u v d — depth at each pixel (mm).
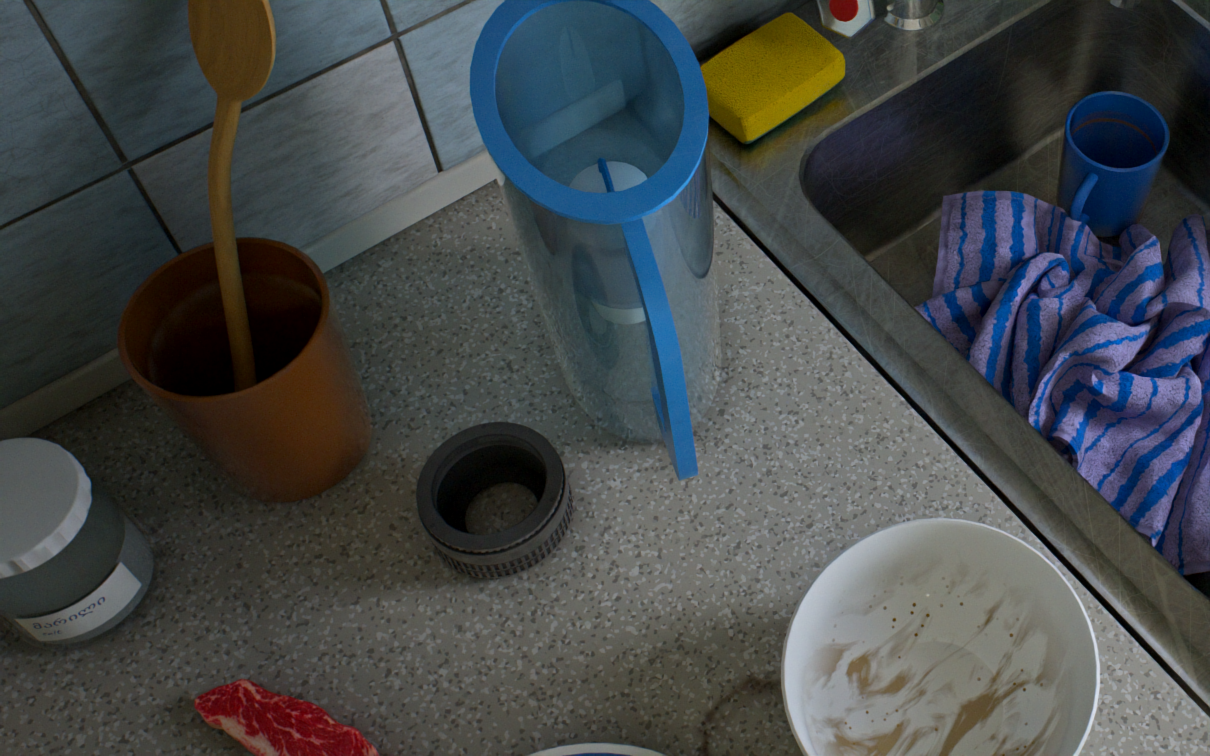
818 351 932
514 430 831
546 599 821
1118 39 1210
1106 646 836
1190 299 1072
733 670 807
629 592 828
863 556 791
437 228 959
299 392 763
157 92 764
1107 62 1229
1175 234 1178
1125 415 1069
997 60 1139
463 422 879
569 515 836
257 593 807
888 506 874
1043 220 1166
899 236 1189
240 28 739
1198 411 1081
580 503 856
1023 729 791
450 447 821
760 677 807
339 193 900
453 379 895
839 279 966
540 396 894
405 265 940
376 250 944
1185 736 810
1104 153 1235
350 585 815
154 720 763
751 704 798
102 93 742
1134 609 849
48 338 817
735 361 922
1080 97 1256
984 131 1189
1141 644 850
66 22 703
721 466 879
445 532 792
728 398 906
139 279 835
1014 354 1083
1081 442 1047
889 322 950
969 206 1140
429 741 770
